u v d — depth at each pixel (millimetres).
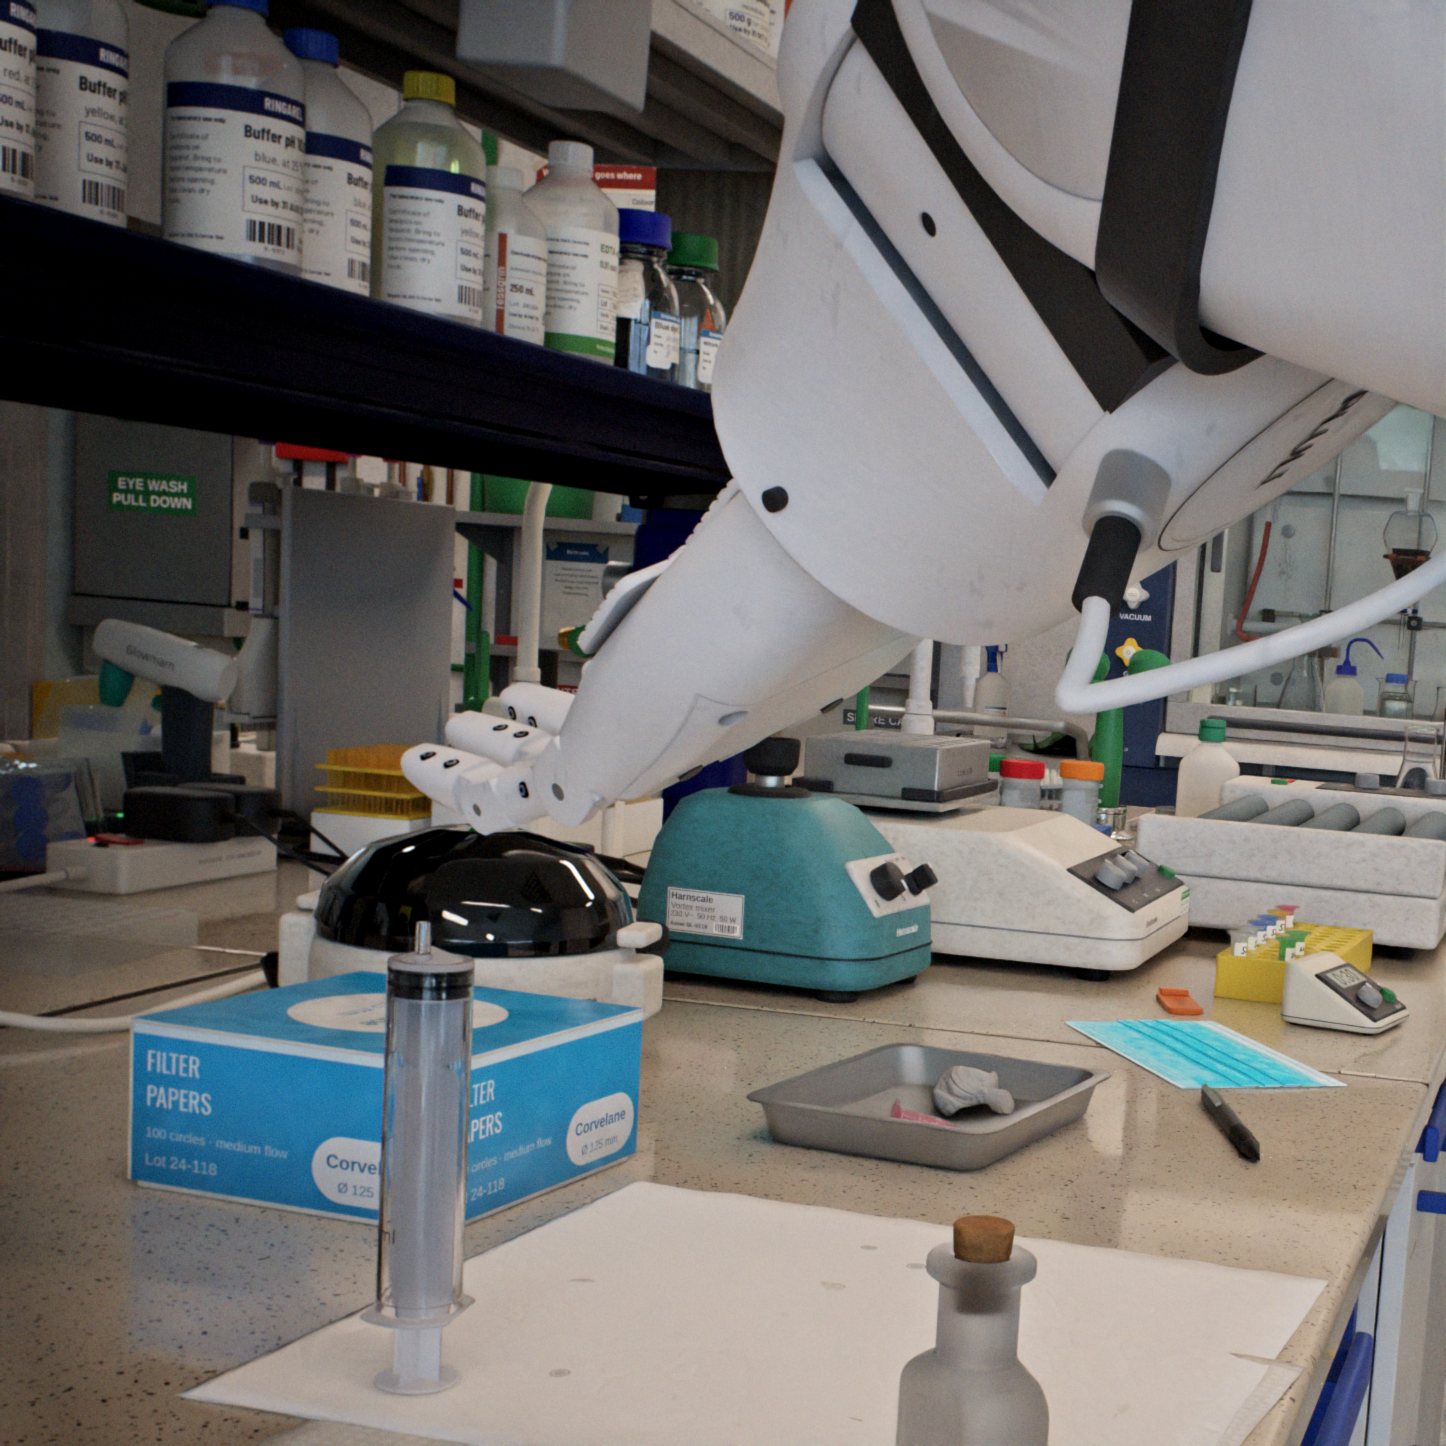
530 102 1892
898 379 359
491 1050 829
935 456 361
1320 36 245
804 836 1330
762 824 1334
